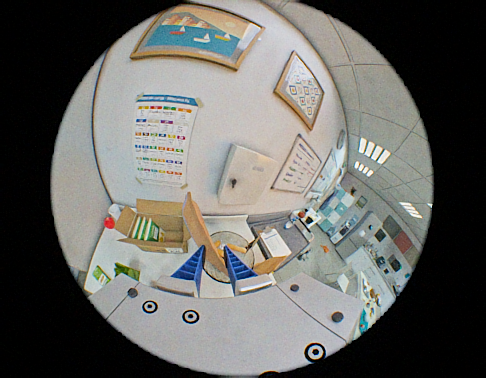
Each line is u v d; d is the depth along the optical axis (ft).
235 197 1.498
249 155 1.144
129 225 0.563
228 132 1.127
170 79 0.392
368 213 3.170
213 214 1.984
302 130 1.479
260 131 1.263
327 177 3.553
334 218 6.798
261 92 0.874
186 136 0.940
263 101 0.972
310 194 3.412
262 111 1.070
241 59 0.442
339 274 1.643
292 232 2.710
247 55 0.423
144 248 0.662
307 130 1.515
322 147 2.054
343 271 1.555
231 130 1.123
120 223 0.425
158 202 1.022
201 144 1.091
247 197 1.605
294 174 2.160
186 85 0.542
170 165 1.053
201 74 0.509
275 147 1.529
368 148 1.542
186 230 1.019
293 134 1.477
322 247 5.455
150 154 0.826
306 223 3.272
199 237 0.352
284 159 1.777
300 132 1.496
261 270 0.853
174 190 1.301
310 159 2.079
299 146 1.667
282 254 1.821
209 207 1.812
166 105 0.590
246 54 0.388
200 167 1.276
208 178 1.433
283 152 1.659
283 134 1.415
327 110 1.287
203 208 1.770
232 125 1.084
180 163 1.105
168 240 1.127
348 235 4.686
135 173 0.823
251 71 0.626
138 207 0.811
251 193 1.580
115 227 0.327
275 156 1.650
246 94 0.855
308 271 3.308
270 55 0.427
